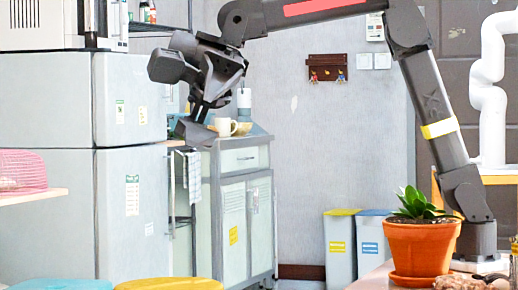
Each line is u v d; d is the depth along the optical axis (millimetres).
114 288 3560
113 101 3847
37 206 3909
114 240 3852
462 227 1662
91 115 3831
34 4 3915
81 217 3853
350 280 5654
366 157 5923
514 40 5646
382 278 1601
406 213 1561
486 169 4116
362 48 5907
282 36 6052
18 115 3920
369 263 5606
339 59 5879
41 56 3881
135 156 4010
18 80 3915
